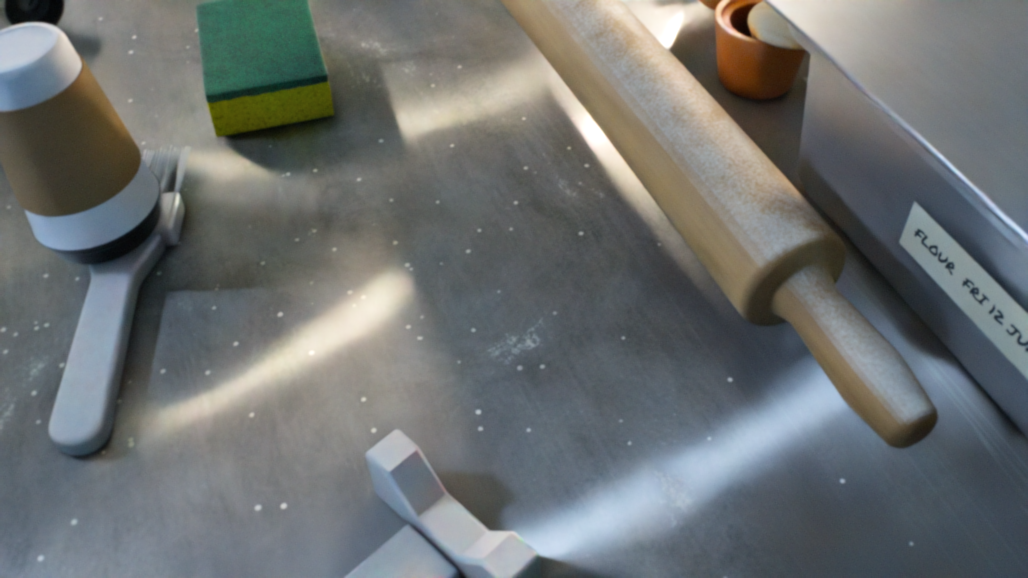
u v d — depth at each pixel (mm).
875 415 357
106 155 431
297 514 384
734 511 380
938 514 376
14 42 405
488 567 335
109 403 410
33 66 392
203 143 544
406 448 369
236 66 538
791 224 393
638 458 398
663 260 474
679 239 483
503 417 414
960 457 394
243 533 379
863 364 362
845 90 432
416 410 417
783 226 393
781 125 543
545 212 498
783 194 406
